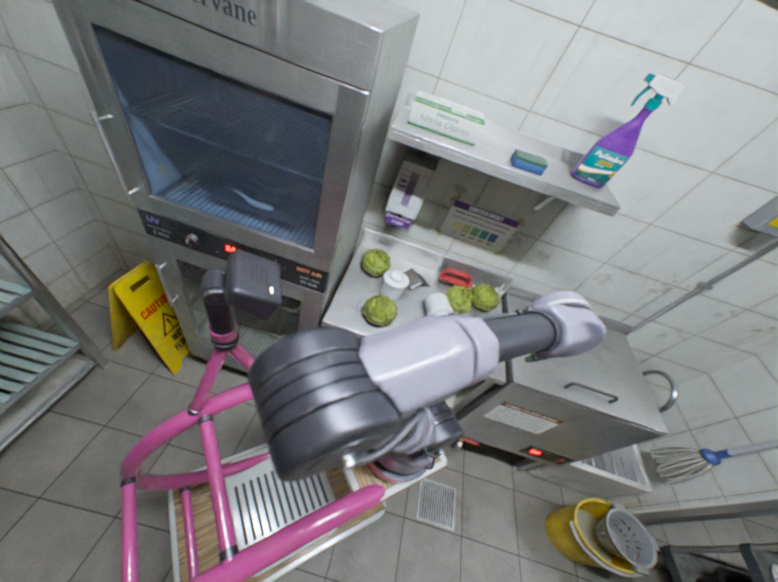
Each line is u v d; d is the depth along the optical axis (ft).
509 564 5.112
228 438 5.261
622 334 4.986
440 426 1.957
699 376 5.459
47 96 4.352
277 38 1.957
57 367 5.017
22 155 4.596
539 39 2.872
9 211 4.683
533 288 4.863
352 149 2.338
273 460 0.767
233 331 1.898
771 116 2.944
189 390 5.601
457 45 3.012
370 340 0.958
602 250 4.173
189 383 5.679
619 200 3.688
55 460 4.579
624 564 5.085
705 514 4.786
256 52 2.034
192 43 2.084
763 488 4.327
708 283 4.143
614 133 2.901
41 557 3.978
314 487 4.338
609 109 3.118
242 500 4.056
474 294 4.479
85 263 6.080
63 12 2.136
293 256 3.273
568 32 2.808
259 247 3.286
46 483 4.407
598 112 3.150
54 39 3.810
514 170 2.966
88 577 3.960
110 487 4.521
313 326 4.111
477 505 5.552
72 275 5.924
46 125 4.685
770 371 4.673
